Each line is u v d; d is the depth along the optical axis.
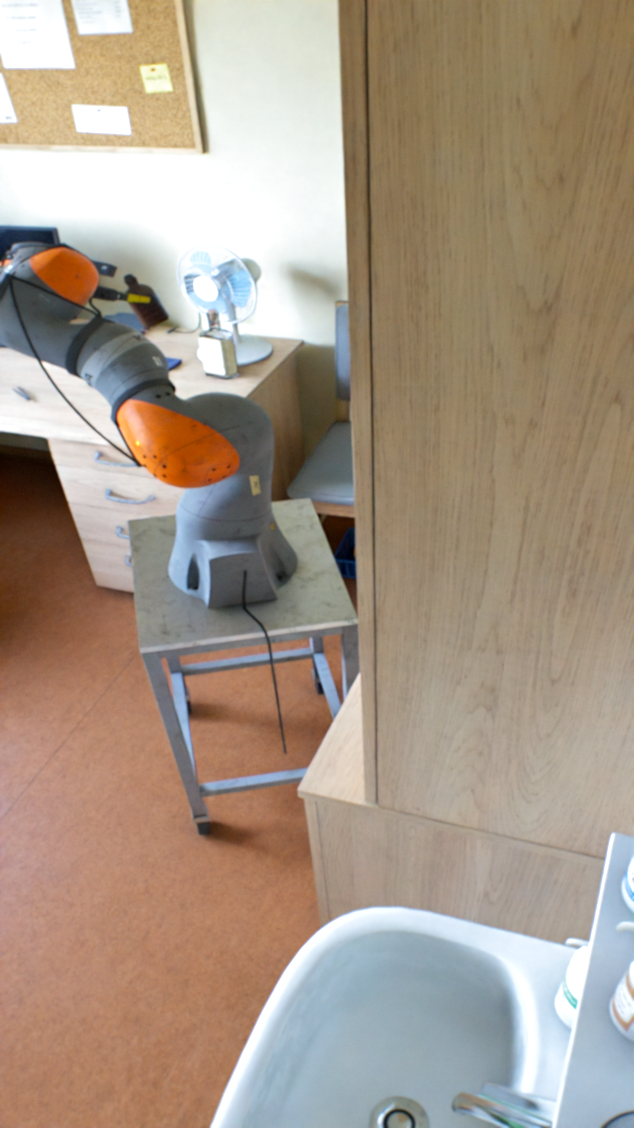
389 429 0.811
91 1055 1.740
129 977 1.868
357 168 0.649
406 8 0.561
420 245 0.675
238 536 1.661
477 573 0.909
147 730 2.424
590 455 0.766
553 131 0.589
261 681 2.558
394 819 1.324
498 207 0.637
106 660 2.651
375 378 0.776
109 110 2.452
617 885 0.798
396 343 0.744
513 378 0.734
